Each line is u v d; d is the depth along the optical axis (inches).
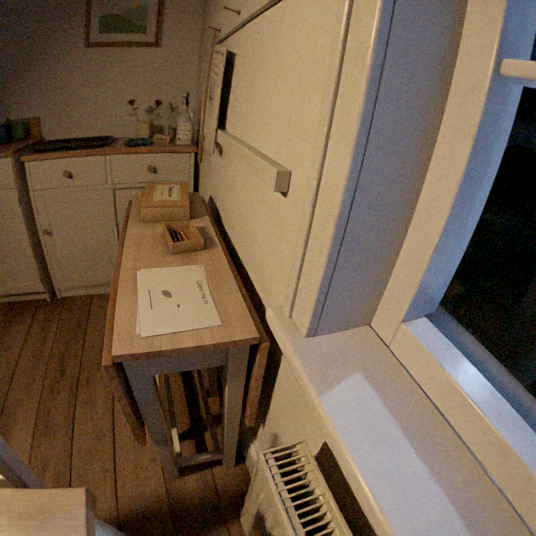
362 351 16.84
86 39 44.44
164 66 54.93
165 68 55.26
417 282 14.83
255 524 18.33
